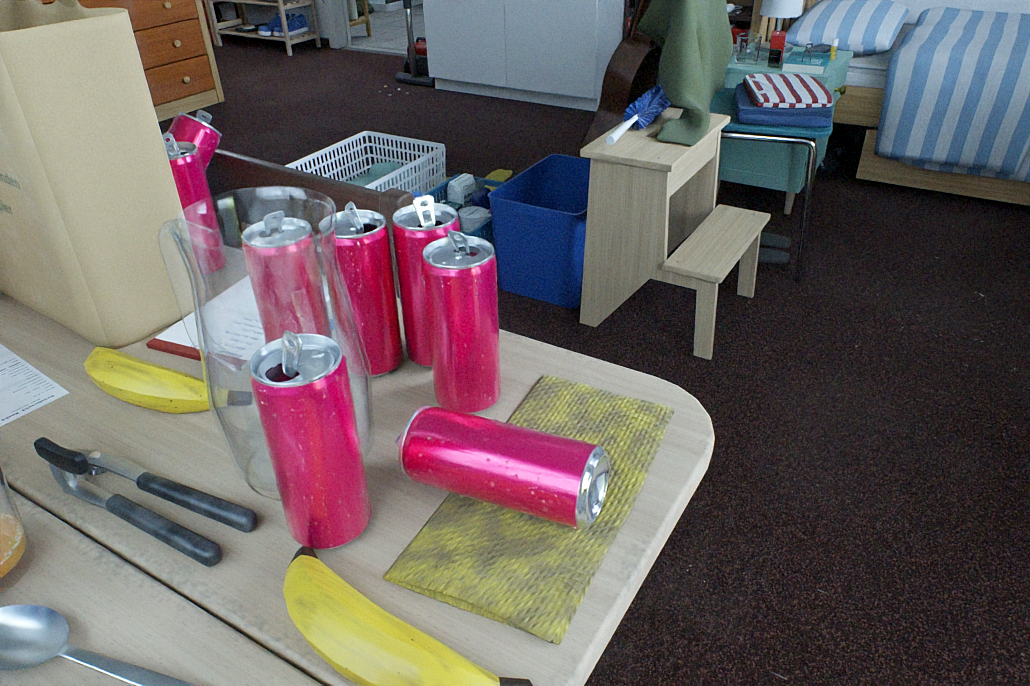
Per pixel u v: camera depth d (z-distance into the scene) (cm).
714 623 128.0
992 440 164.8
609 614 43.4
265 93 419.0
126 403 61.3
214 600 44.7
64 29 56.4
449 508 50.4
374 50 502.8
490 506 50.4
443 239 55.7
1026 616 127.6
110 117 61.0
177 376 58.9
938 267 231.3
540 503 46.3
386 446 56.2
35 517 50.7
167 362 66.2
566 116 369.7
